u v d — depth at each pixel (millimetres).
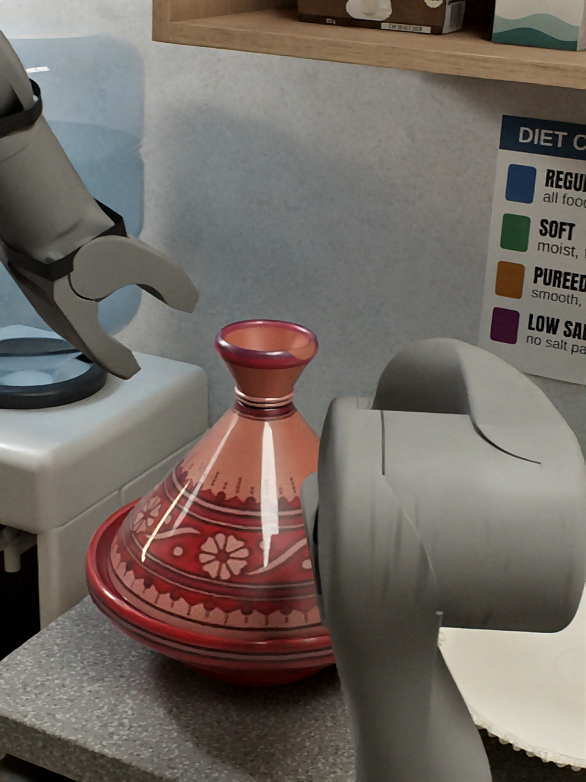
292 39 1059
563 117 1303
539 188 1335
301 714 1059
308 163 1449
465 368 410
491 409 381
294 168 1459
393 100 1379
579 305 1356
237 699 1075
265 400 1046
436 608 362
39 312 927
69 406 1414
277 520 1030
